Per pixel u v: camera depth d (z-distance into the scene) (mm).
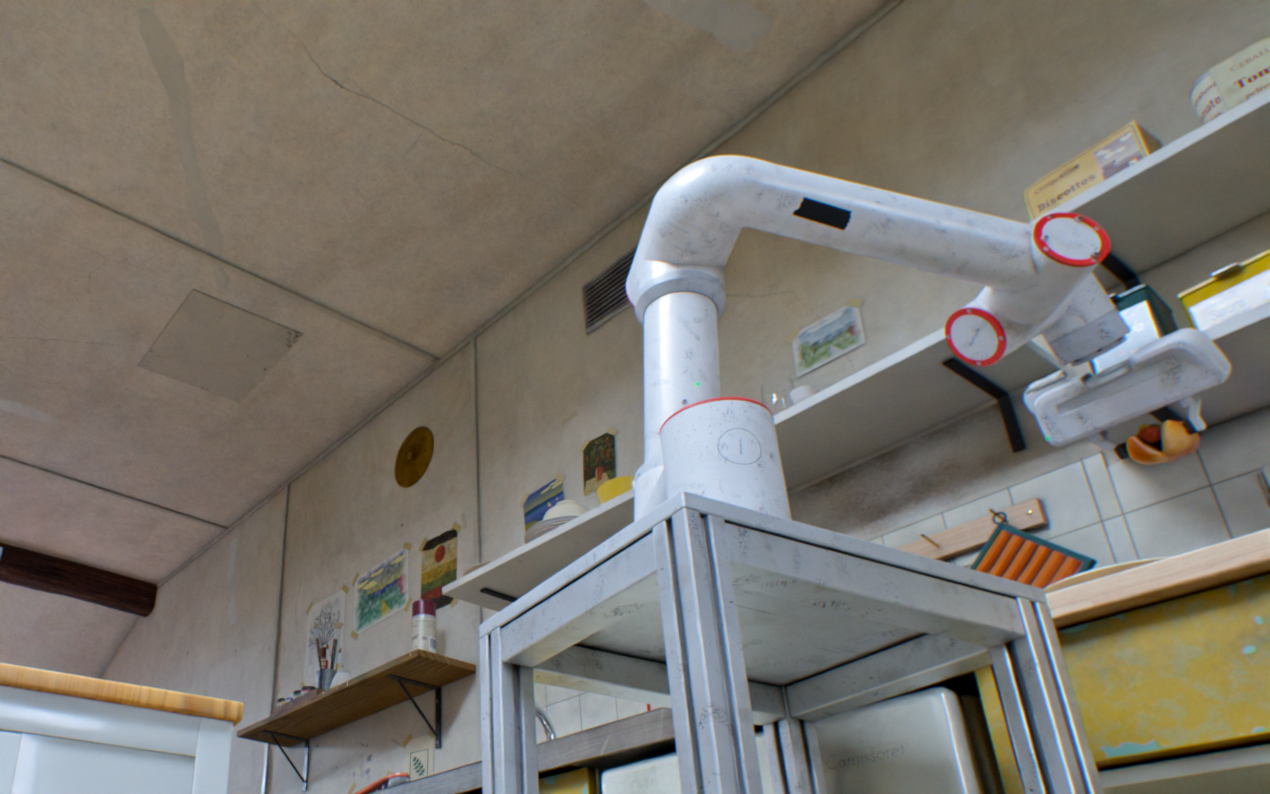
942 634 899
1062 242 1139
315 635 3228
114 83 2400
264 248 2876
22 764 1296
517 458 2805
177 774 1369
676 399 1229
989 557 1595
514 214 2720
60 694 1344
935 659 976
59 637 5149
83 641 5201
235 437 3777
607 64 2299
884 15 2142
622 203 2669
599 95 2374
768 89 2340
